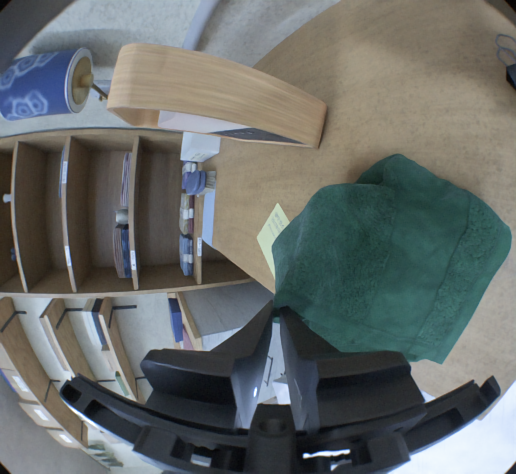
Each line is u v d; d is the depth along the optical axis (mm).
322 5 130
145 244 1067
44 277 645
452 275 81
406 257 101
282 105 140
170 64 89
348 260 124
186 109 110
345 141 161
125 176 708
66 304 837
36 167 540
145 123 238
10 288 430
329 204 134
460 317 76
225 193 420
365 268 118
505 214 54
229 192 401
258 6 148
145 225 1046
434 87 78
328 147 180
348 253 125
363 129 143
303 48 186
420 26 62
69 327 821
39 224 628
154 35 187
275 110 140
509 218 51
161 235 1109
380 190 100
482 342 59
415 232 93
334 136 172
